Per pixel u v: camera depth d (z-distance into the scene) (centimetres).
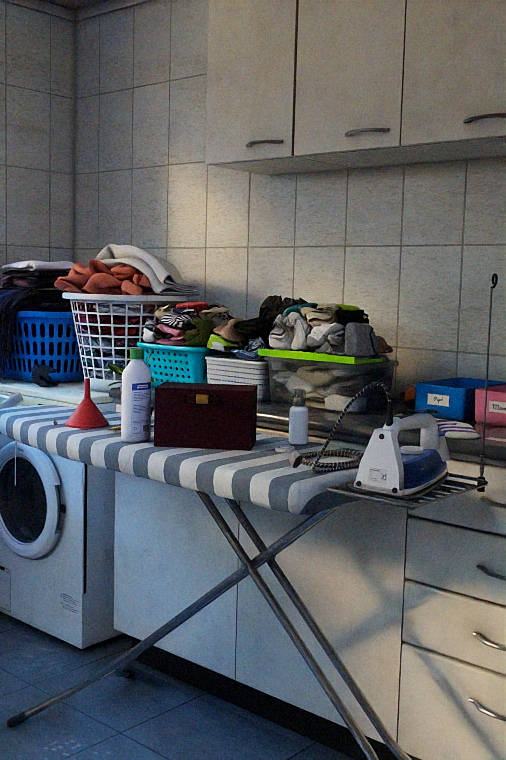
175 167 326.8
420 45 222.3
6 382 321.2
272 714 251.1
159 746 236.6
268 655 241.4
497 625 195.7
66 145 362.1
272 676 240.8
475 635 198.3
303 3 245.6
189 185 322.5
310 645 231.4
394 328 268.4
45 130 354.0
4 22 336.4
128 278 305.3
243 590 246.2
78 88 361.3
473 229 249.3
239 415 207.0
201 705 260.1
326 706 229.0
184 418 208.5
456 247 253.1
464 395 224.7
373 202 270.8
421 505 164.4
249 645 245.9
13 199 345.9
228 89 265.8
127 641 304.9
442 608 204.6
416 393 233.5
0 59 336.5
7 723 243.4
